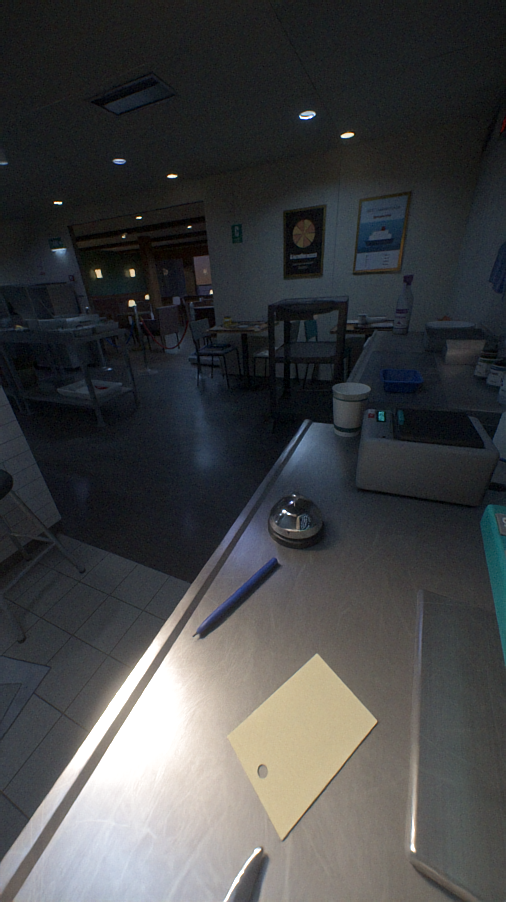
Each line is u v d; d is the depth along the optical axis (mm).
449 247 3019
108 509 1987
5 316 5556
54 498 2128
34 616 1362
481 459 449
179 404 3630
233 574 411
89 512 1972
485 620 324
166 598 1401
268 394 3752
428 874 194
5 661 1198
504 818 208
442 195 2874
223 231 3795
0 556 1551
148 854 213
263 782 239
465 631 316
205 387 4152
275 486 577
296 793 233
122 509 1979
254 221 3607
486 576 386
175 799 235
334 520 489
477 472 460
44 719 1031
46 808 230
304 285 3701
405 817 220
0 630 1314
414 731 252
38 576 1552
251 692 292
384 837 213
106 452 2679
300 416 2670
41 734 996
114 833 222
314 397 3005
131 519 1888
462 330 1552
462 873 191
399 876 199
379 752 251
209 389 4065
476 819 209
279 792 234
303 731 264
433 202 2920
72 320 3042
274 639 334
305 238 3462
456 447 459
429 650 302
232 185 3535
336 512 505
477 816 210
